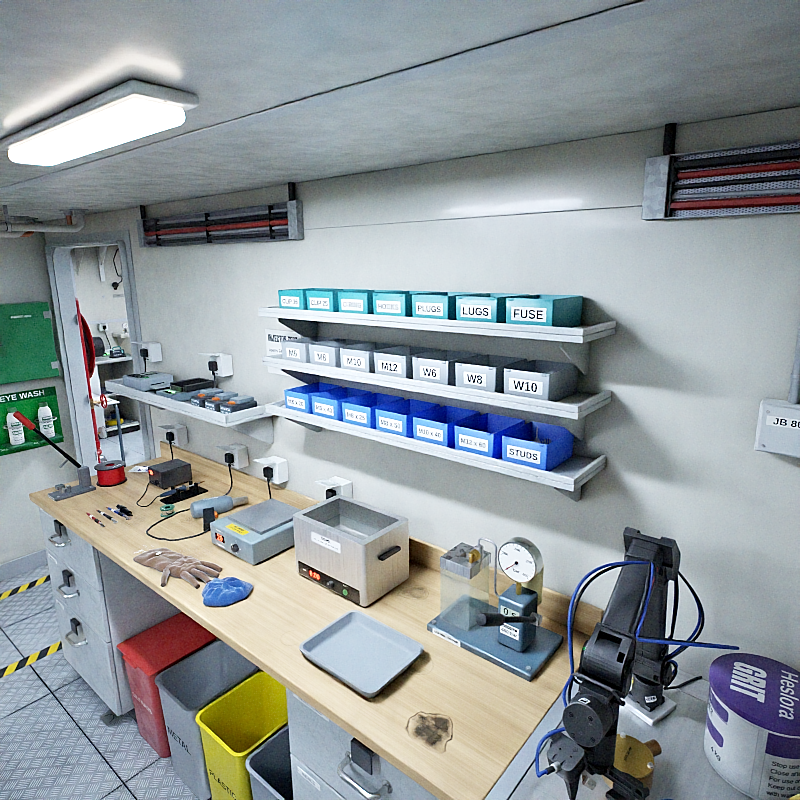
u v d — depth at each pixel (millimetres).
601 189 1227
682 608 1279
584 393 1325
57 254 3270
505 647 1360
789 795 969
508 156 1352
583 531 1404
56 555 2356
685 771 1047
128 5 572
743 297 1093
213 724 1878
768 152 1011
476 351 1511
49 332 3254
